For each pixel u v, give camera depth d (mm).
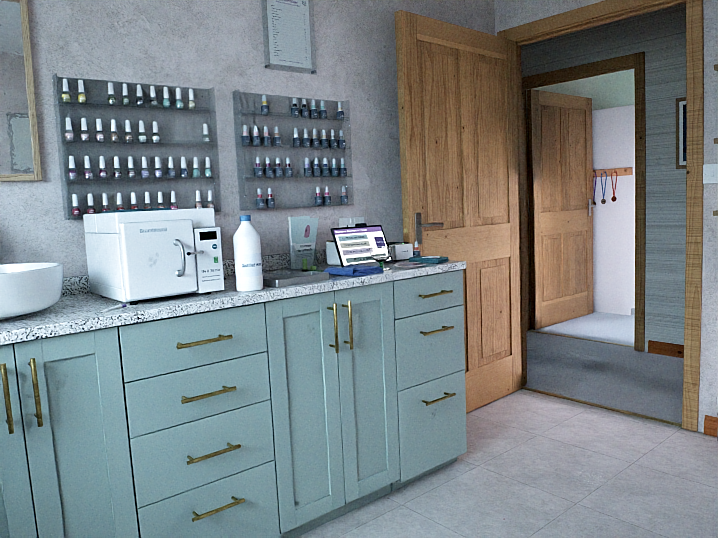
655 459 2440
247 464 1801
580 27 2979
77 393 1475
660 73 3822
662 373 3589
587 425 2848
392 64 2830
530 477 2350
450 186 2905
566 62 4327
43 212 1880
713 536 1863
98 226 1733
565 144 5044
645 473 2323
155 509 1616
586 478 2314
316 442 1980
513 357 3353
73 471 1477
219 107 2260
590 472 2362
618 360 3921
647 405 3067
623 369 3716
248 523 1813
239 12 2291
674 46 3735
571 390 3373
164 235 1657
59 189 1907
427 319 2291
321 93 2568
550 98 4873
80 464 1488
